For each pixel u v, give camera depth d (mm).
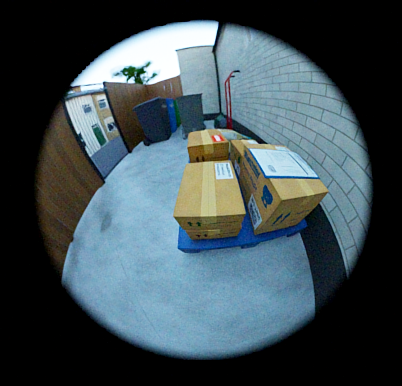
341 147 167
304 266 349
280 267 407
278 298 277
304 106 301
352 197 137
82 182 855
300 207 289
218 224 353
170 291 401
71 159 627
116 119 1380
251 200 501
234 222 343
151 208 841
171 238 645
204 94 2554
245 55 502
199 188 394
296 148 508
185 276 468
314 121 281
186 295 385
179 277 464
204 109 2969
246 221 524
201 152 524
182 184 421
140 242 629
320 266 246
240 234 481
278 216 325
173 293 393
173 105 2244
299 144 468
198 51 1309
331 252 206
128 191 1048
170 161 1363
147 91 2217
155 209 830
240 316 261
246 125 1322
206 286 419
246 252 526
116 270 457
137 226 725
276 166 343
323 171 315
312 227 397
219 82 2177
